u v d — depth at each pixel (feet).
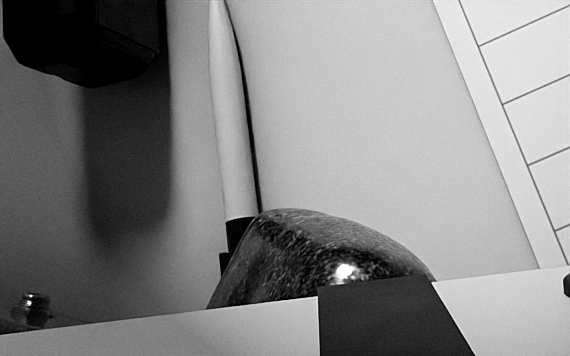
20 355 0.341
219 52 0.980
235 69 0.979
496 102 0.920
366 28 0.981
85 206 1.002
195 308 0.939
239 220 0.921
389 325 0.318
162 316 0.375
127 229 0.982
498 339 0.317
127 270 0.969
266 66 0.996
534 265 0.871
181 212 0.973
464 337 0.295
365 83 0.963
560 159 0.889
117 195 0.996
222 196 0.940
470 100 0.931
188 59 1.022
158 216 0.978
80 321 0.933
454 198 0.907
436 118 0.934
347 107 0.961
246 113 0.978
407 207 0.916
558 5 0.933
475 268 0.884
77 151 1.023
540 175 0.889
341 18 0.991
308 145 0.959
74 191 1.010
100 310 0.964
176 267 0.957
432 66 0.951
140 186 0.992
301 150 0.960
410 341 0.296
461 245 0.893
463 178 0.911
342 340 0.305
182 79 1.016
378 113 0.951
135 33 0.965
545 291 0.366
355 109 0.958
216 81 0.970
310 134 0.962
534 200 0.884
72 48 0.899
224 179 0.938
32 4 0.900
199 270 0.950
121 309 0.958
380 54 0.968
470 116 0.926
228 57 0.980
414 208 0.914
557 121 0.900
